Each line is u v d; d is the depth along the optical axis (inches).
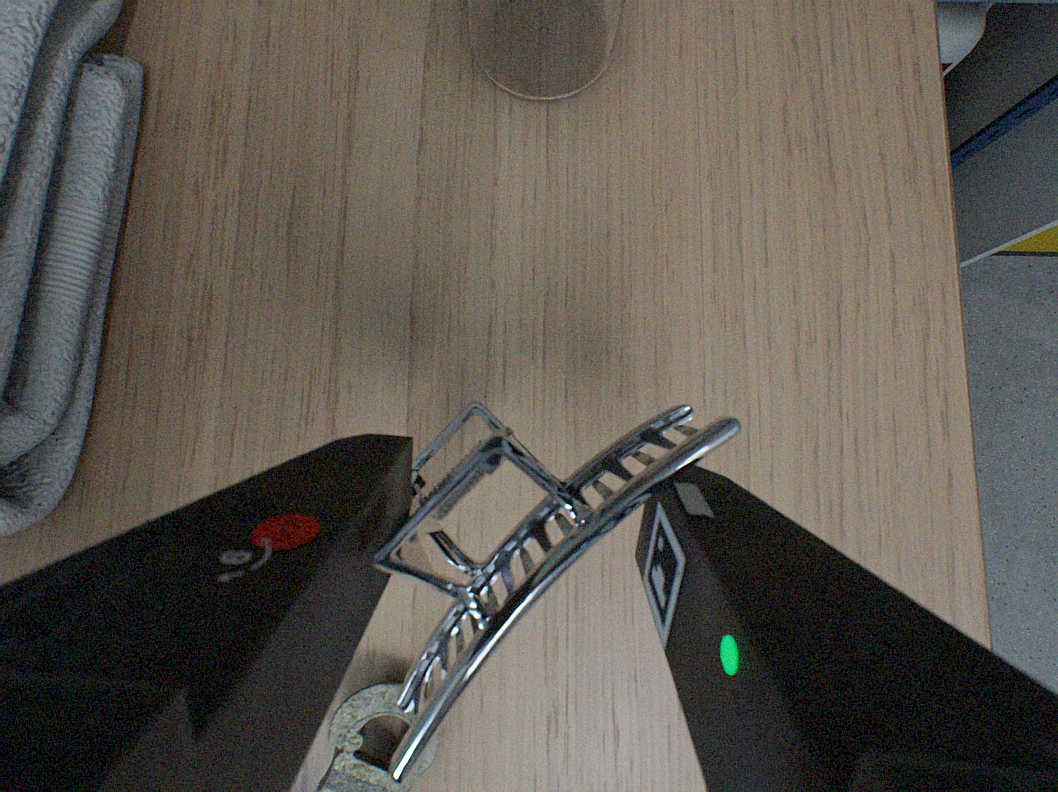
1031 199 31.76
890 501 6.88
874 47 7.70
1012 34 33.22
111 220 7.14
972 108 36.17
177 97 7.64
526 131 7.55
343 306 7.24
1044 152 31.00
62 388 6.54
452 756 6.51
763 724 2.07
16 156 6.17
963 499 6.88
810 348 7.14
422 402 7.06
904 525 6.84
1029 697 2.11
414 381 7.10
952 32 28.60
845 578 2.83
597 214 7.39
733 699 2.36
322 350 7.16
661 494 3.87
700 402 7.05
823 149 7.50
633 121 7.57
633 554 6.80
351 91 7.64
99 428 7.04
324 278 7.29
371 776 5.99
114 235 7.16
